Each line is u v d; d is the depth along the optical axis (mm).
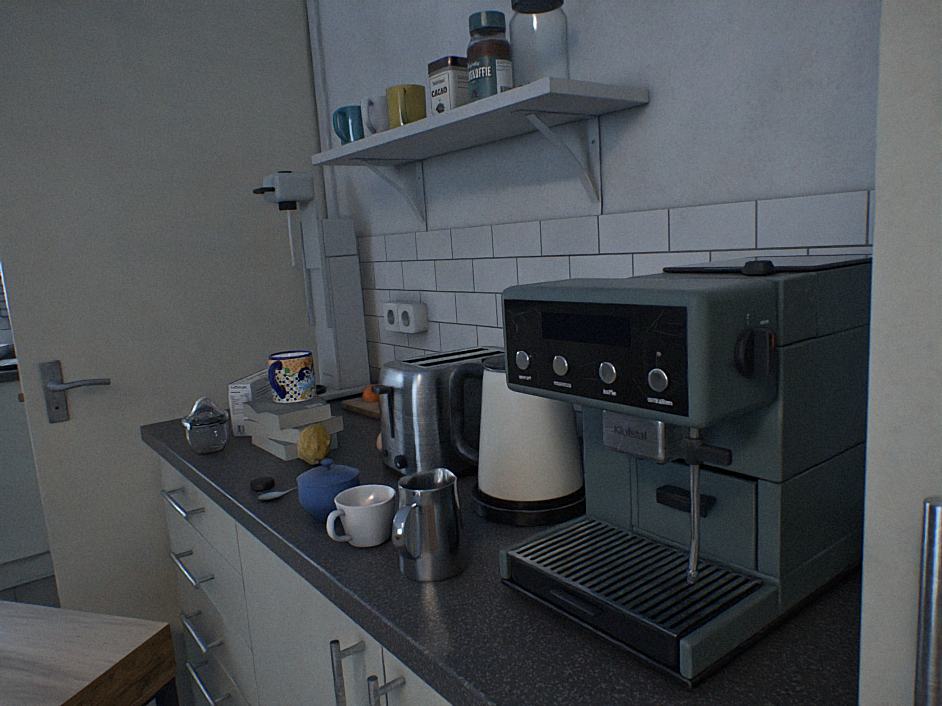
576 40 1194
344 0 1793
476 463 1049
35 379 1638
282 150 1950
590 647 651
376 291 1880
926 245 298
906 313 308
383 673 821
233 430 1501
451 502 803
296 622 1045
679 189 1075
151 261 1768
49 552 2933
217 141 1840
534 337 686
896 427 319
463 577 804
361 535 891
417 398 1091
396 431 1135
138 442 1790
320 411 1350
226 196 1868
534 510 928
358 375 1847
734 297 555
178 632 1898
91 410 1716
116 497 1770
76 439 1702
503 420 941
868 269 696
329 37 1886
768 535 646
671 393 562
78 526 1723
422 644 675
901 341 312
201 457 1361
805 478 656
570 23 1199
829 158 889
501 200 1417
